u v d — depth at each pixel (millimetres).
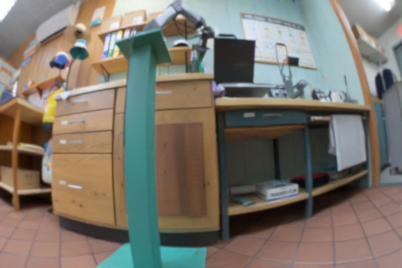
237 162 1510
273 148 1539
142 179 567
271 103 909
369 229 411
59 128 856
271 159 1522
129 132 597
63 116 870
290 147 1546
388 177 839
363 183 1047
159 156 852
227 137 1215
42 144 1454
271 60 1670
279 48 1704
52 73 1606
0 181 710
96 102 890
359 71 1051
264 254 645
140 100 612
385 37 1490
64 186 800
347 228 554
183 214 811
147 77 624
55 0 1474
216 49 1241
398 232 202
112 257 611
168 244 839
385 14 1060
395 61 1343
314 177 1044
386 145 1188
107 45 1401
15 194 677
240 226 1071
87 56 1402
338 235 543
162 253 723
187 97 909
